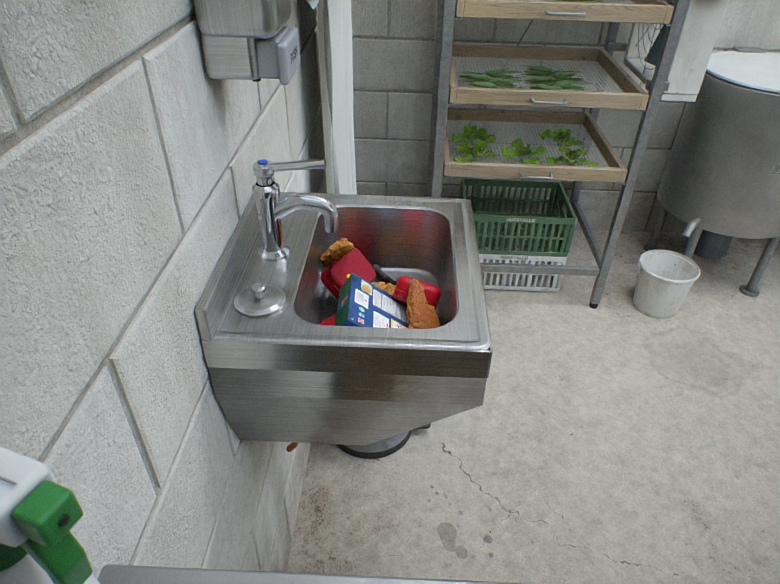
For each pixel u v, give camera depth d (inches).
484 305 30.67
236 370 29.36
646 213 103.32
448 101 69.88
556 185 91.22
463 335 28.76
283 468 50.33
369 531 57.34
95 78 18.45
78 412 18.04
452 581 17.86
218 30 25.71
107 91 18.81
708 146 78.15
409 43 87.44
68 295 17.10
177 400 25.70
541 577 54.05
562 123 90.80
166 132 23.46
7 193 14.33
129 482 21.53
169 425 24.91
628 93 68.16
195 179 26.81
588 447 66.22
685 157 82.10
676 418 70.00
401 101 92.78
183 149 25.28
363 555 55.35
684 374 76.10
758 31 84.83
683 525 58.65
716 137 76.82
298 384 29.82
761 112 71.99
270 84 40.33
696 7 64.40
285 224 37.00
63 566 9.02
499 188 101.38
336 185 55.86
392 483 61.80
